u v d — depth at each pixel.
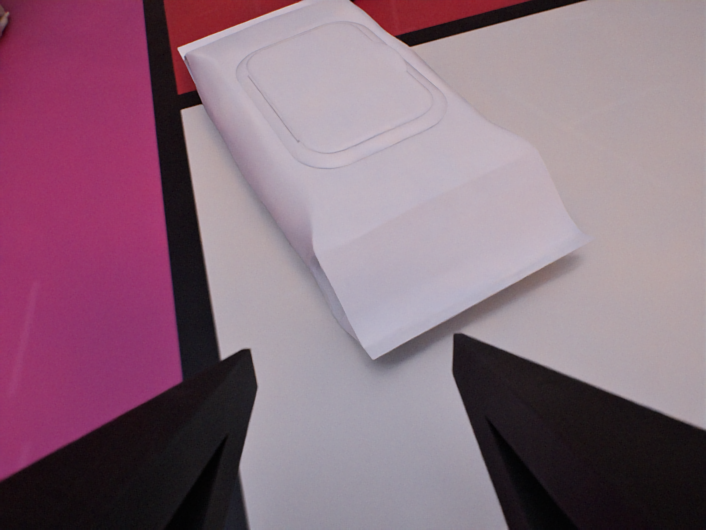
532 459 0.068
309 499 0.182
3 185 0.302
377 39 0.262
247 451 0.194
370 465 0.186
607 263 0.225
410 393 0.201
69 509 0.051
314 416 0.199
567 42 0.323
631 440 0.056
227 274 0.245
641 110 0.279
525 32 0.334
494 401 0.080
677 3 0.335
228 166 0.289
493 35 0.336
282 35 0.278
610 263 0.225
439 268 0.200
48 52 0.388
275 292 0.235
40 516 0.050
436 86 0.238
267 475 0.188
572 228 0.212
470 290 0.199
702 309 0.207
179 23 0.391
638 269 0.221
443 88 0.236
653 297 0.213
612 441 0.056
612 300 0.214
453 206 0.203
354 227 0.196
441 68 0.321
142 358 0.223
